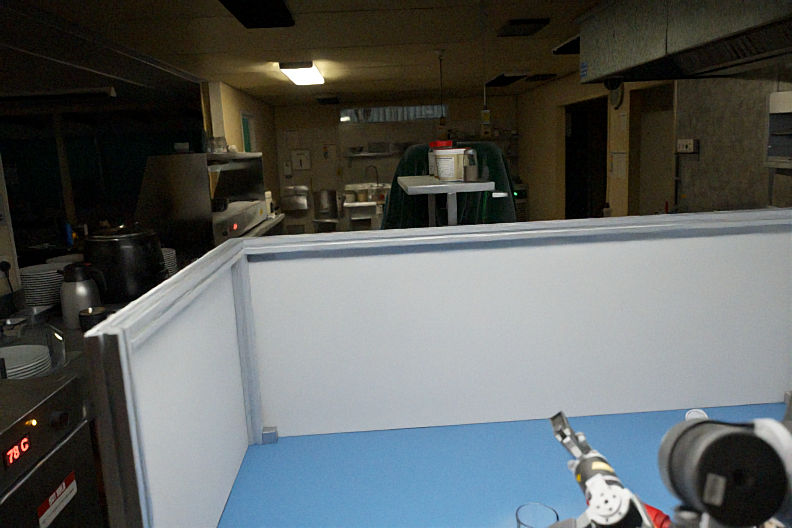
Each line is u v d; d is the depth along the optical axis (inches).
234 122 272.55
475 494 56.99
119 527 33.52
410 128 389.15
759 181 149.75
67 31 142.59
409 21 151.34
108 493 33.15
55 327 96.54
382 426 71.01
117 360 31.90
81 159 382.20
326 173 392.00
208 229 154.97
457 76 275.44
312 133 387.32
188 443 47.28
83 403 74.24
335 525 53.32
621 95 226.36
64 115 342.19
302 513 55.34
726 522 24.66
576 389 71.47
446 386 70.57
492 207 109.18
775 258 69.95
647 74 160.31
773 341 71.71
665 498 54.88
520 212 374.80
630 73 160.09
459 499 56.31
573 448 36.23
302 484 60.20
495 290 68.89
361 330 68.88
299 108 384.61
